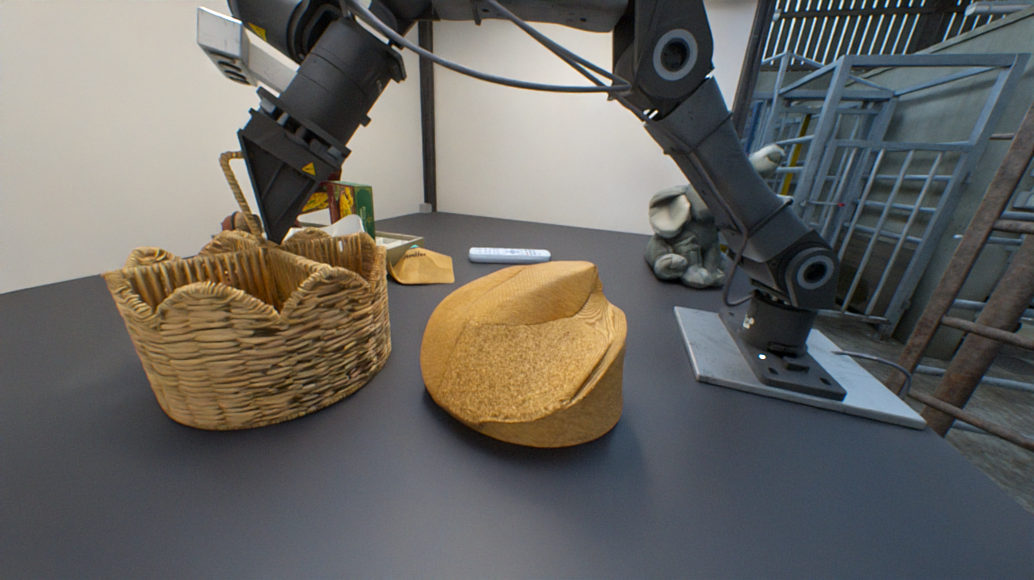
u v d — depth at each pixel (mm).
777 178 4517
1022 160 840
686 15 259
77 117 489
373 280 304
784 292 356
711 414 304
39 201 468
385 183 1158
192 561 172
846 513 218
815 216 3778
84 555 170
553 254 837
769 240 334
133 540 179
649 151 1107
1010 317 1140
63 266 500
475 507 209
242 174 720
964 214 2145
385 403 294
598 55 1068
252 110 255
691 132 299
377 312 320
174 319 217
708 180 308
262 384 248
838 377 356
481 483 225
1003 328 1155
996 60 1858
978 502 230
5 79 425
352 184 626
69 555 170
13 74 430
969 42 2273
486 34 1155
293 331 247
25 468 213
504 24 1127
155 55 559
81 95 489
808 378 334
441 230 1044
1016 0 3010
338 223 599
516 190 1297
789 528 207
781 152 515
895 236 2484
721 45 961
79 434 241
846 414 314
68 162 488
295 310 244
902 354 1077
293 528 191
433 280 586
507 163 1275
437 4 281
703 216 619
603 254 868
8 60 425
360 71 285
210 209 674
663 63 271
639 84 288
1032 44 1891
